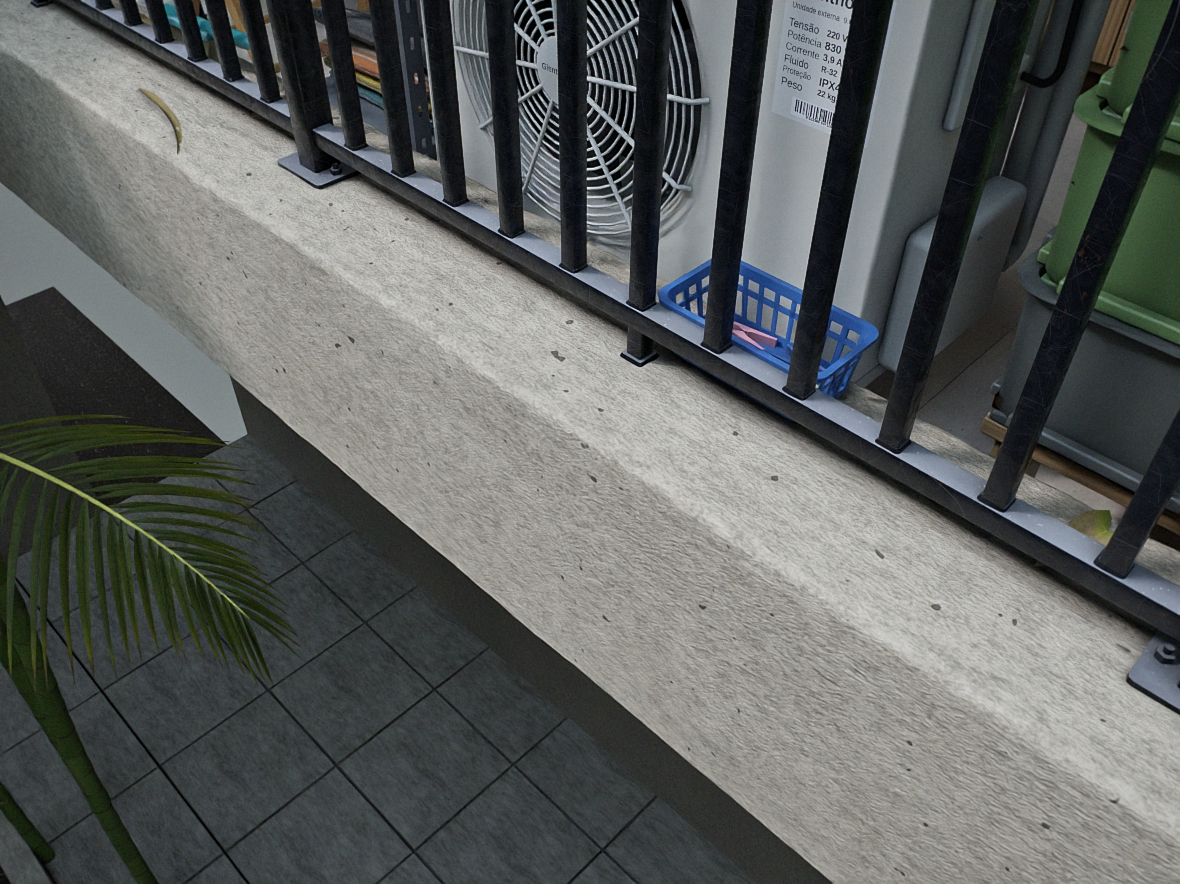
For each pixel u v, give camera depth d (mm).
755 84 767
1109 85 766
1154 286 791
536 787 3968
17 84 1673
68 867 3697
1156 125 572
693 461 923
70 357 6037
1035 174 1086
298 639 4457
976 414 1237
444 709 4198
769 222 1051
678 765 3652
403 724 4144
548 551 1119
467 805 3907
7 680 4291
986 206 1035
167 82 1532
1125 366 837
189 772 3980
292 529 4941
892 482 903
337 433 1406
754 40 739
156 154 1379
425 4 991
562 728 4135
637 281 967
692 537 898
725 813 3571
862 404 986
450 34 1012
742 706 981
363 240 1199
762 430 956
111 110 1460
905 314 1046
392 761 4021
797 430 956
